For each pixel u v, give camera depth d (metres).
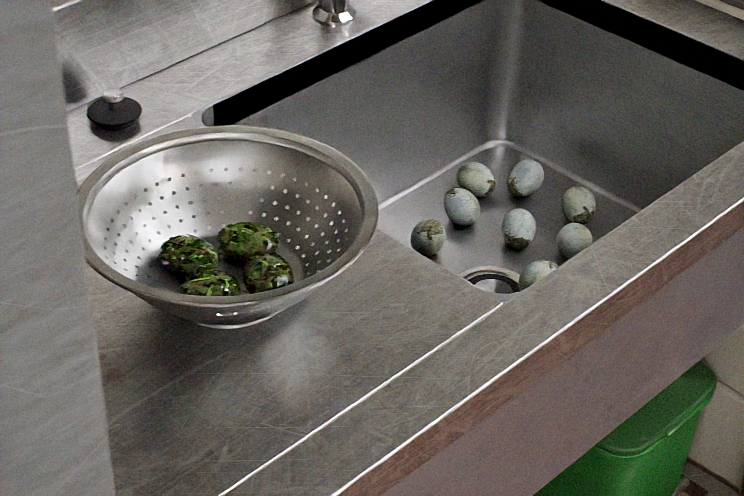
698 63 1.688
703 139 1.731
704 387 1.901
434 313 1.276
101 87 1.544
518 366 1.229
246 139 1.340
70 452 0.423
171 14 1.571
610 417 1.429
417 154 1.863
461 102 1.883
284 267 1.268
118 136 1.491
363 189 1.270
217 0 1.612
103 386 1.194
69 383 0.410
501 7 1.848
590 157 1.875
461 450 1.230
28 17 0.343
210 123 1.555
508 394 1.238
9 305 0.380
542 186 1.892
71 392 0.412
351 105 1.719
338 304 1.283
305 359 1.225
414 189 1.881
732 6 1.748
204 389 1.193
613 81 1.792
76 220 0.384
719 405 2.044
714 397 2.044
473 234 1.806
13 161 0.359
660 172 1.801
